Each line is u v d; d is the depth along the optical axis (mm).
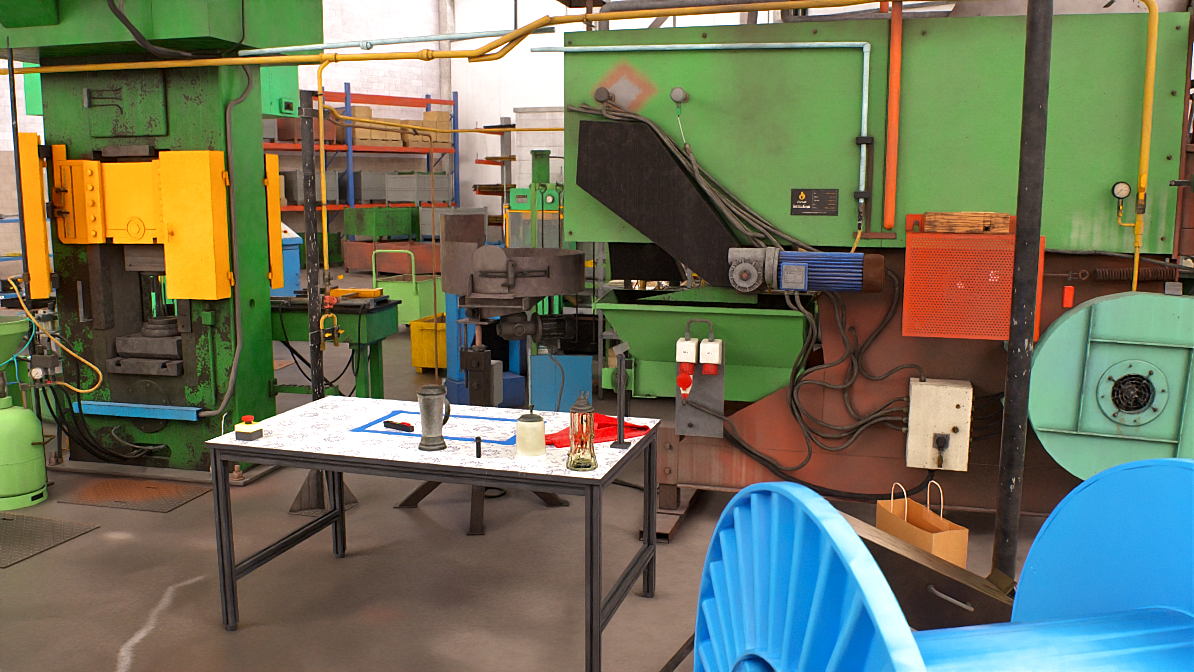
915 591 2842
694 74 4222
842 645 1318
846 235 4144
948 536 3647
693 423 4425
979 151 3944
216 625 3533
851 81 4044
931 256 3842
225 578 3458
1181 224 3798
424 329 8275
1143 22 3702
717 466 4552
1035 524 4613
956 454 4074
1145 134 3698
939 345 4190
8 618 3553
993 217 3851
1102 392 3691
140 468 5438
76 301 5408
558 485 3033
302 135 4546
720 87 4199
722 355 4340
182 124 5097
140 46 4871
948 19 3901
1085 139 3825
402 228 18024
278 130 19267
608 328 7700
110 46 4850
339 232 19785
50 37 4771
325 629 3514
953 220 3900
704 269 4207
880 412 4241
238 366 5281
